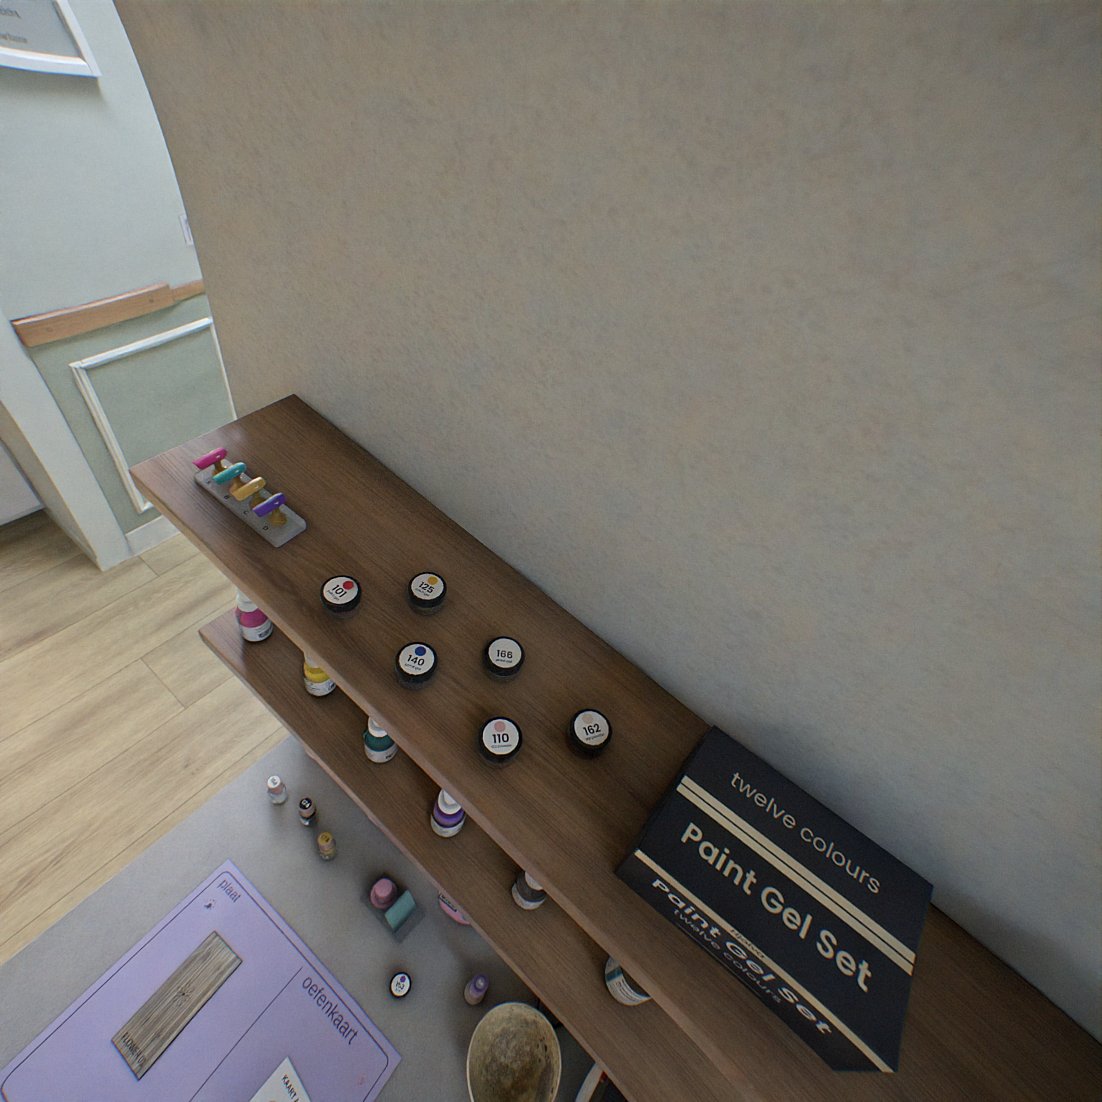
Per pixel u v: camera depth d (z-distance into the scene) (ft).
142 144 5.491
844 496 1.114
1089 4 0.716
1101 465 0.868
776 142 0.905
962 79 0.771
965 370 0.902
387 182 1.420
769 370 1.082
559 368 1.378
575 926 2.112
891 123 0.820
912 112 0.804
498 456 1.673
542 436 1.524
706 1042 1.281
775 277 0.999
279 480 1.956
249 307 2.107
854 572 1.179
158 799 6.226
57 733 6.461
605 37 0.980
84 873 5.807
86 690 6.752
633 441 1.350
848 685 1.327
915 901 1.294
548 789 1.509
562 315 1.299
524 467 1.628
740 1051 1.266
